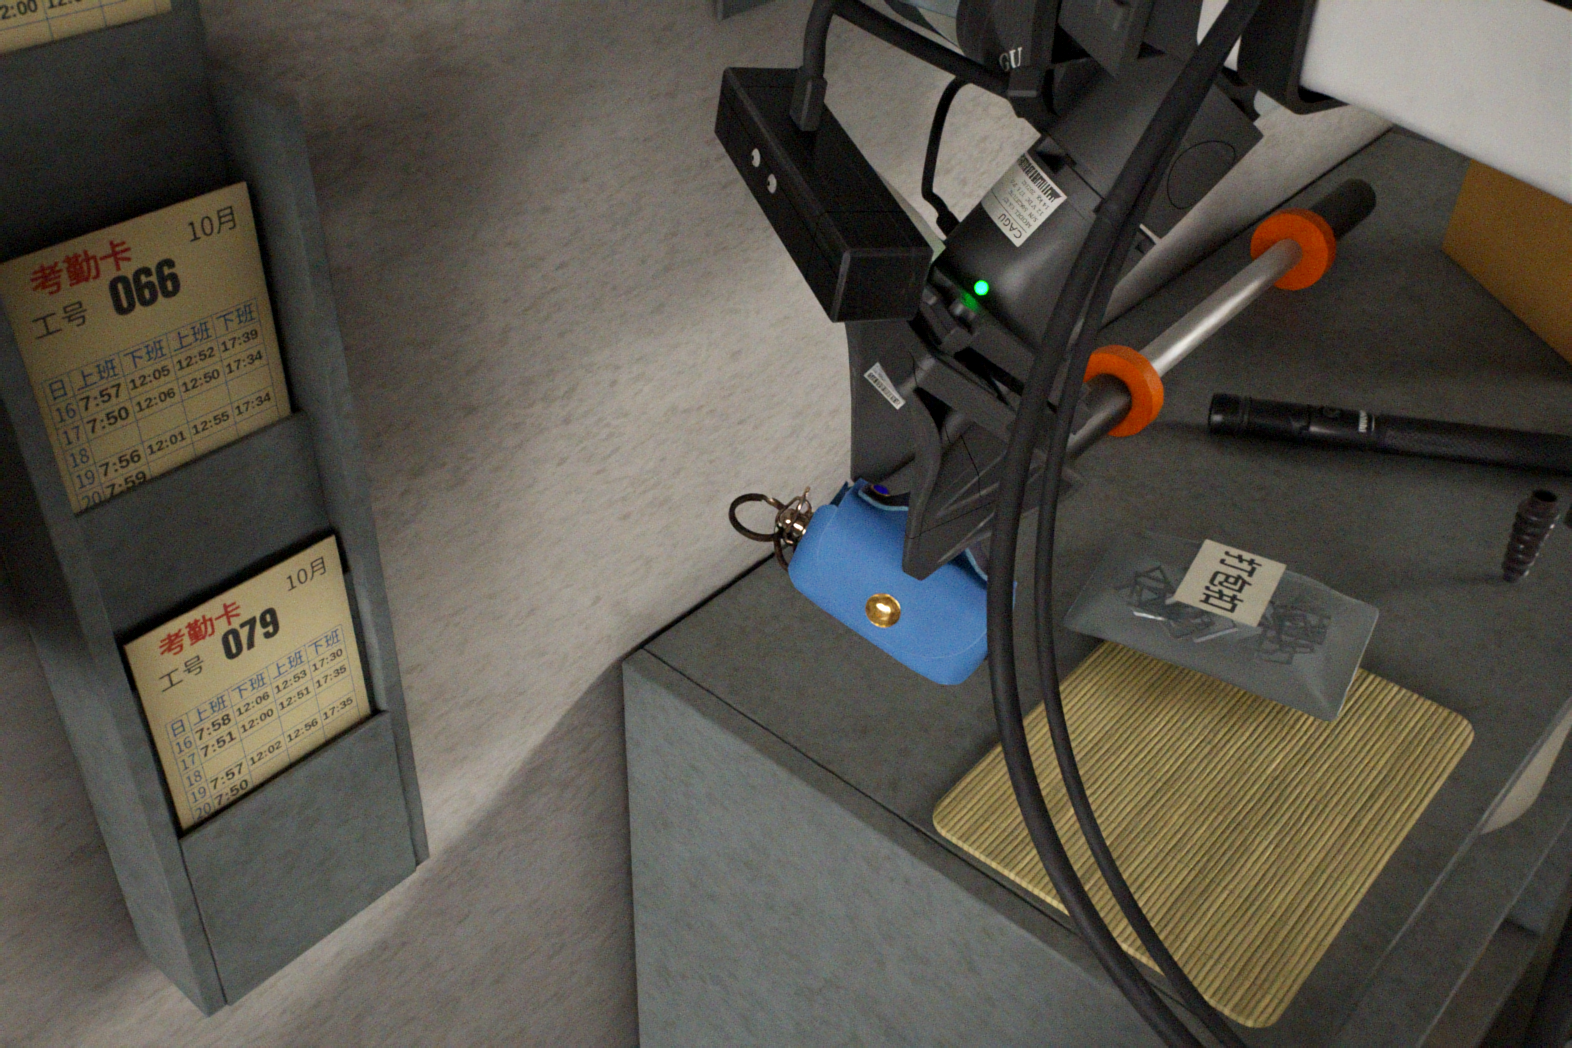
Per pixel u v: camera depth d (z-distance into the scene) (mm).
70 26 470
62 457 505
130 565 539
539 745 832
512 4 606
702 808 860
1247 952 702
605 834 923
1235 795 776
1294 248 1162
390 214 604
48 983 643
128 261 491
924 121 857
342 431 561
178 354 520
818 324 863
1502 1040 1705
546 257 678
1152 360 1032
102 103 483
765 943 881
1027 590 903
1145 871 736
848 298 472
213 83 504
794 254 498
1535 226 1129
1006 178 553
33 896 617
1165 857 743
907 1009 810
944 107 606
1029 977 724
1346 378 1093
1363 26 422
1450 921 1325
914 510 585
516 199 650
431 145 605
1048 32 534
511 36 612
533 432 720
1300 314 1163
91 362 497
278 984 753
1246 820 763
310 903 659
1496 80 390
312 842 643
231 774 602
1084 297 413
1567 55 371
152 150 502
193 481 544
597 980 992
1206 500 977
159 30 487
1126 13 481
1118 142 525
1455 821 773
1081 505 969
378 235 604
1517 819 1417
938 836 755
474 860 832
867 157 830
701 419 817
